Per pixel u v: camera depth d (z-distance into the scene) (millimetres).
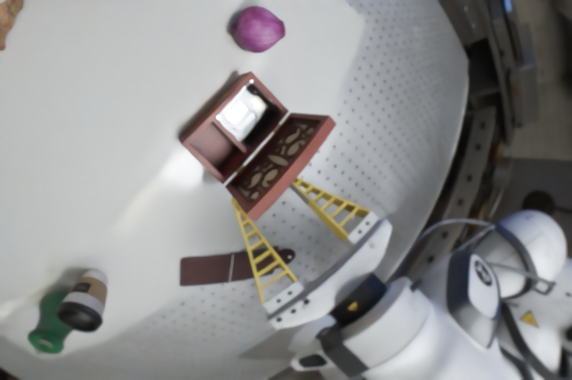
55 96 335
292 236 278
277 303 107
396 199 271
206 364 192
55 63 347
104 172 310
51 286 259
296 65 340
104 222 292
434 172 269
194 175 308
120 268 273
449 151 274
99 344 219
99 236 287
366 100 323
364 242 114
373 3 364
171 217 294
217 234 285
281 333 199
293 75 336
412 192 268
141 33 355
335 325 64
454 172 598
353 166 299
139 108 330
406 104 316
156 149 317
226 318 240
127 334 232
